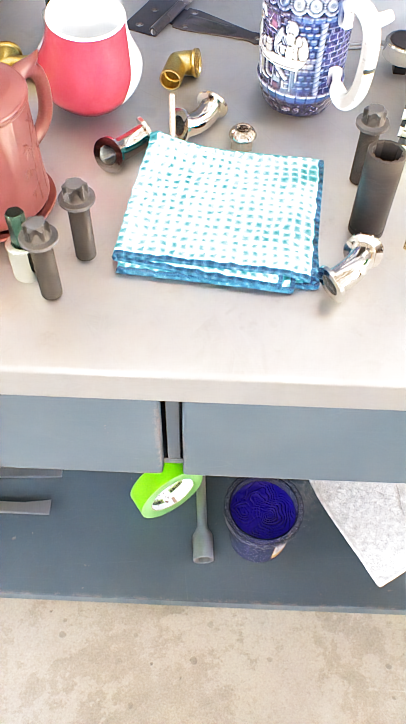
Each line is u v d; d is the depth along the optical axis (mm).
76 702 1161
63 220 554
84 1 599
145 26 723
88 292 510
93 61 562
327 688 1180
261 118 636
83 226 498
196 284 516
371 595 1076
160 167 571
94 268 524
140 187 557
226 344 484
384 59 697
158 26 709
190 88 662
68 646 1213
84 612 1248
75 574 1088
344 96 593
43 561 1099
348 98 588
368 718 1154
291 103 620
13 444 583
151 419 540
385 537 1115
